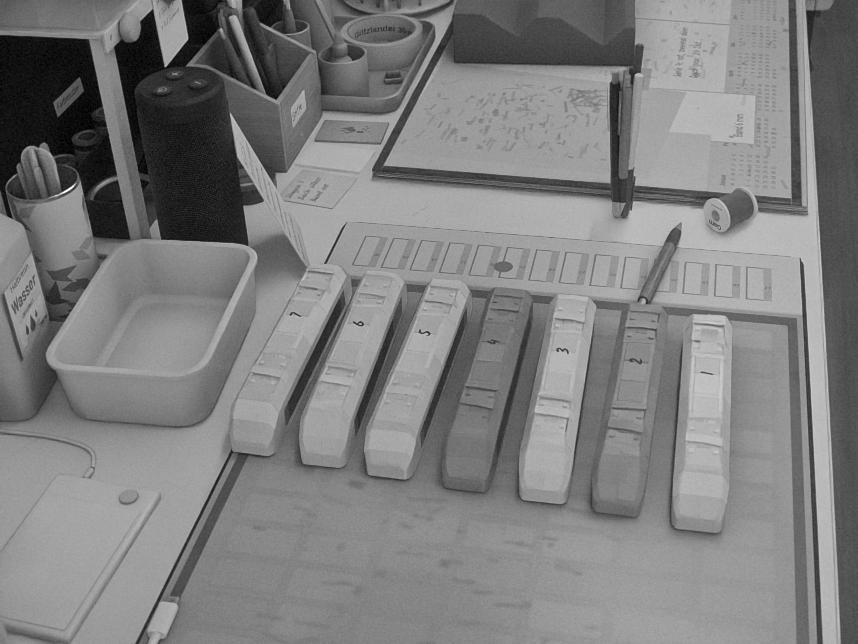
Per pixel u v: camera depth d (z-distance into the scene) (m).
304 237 1.134
